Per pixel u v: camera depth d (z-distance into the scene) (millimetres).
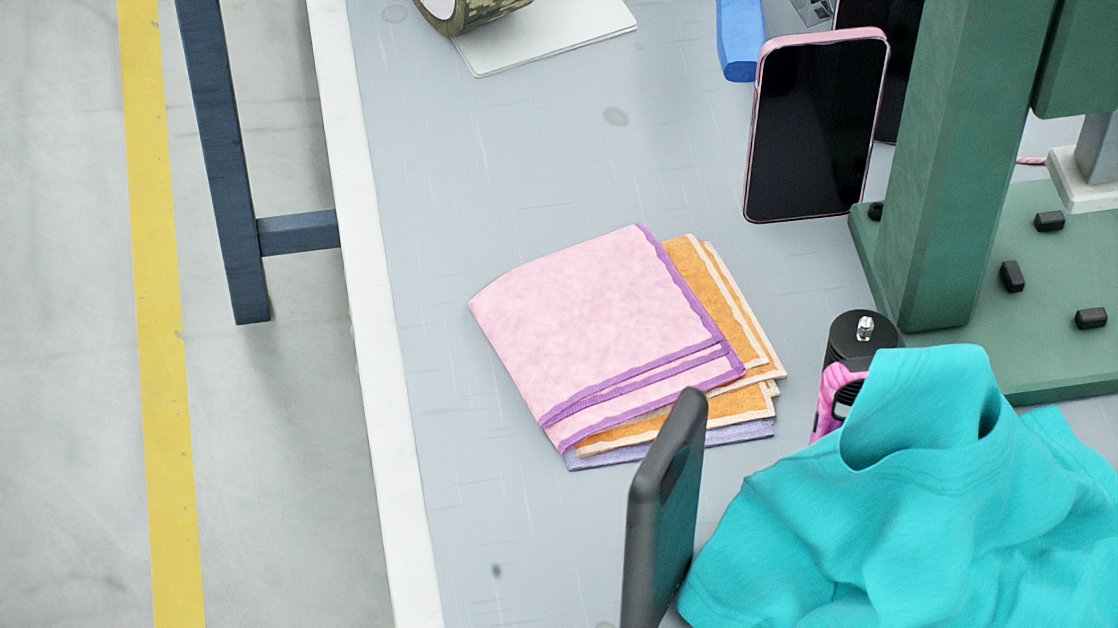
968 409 989
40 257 2357
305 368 2262
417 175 1259
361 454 2192
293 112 2501
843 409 1153
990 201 1076
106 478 2171
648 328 1153
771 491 1033
